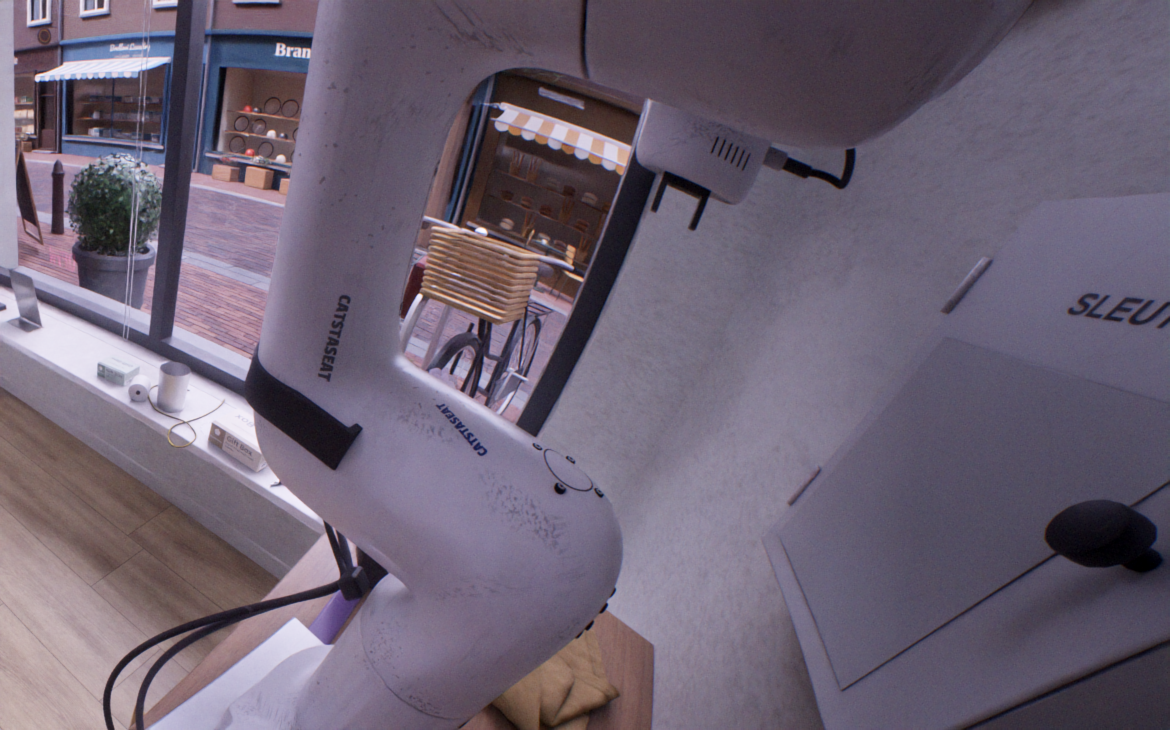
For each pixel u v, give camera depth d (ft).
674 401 1.851
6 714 4.071
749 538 0.898
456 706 0.548
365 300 0.531
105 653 4.570
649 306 1.794
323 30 0.361
